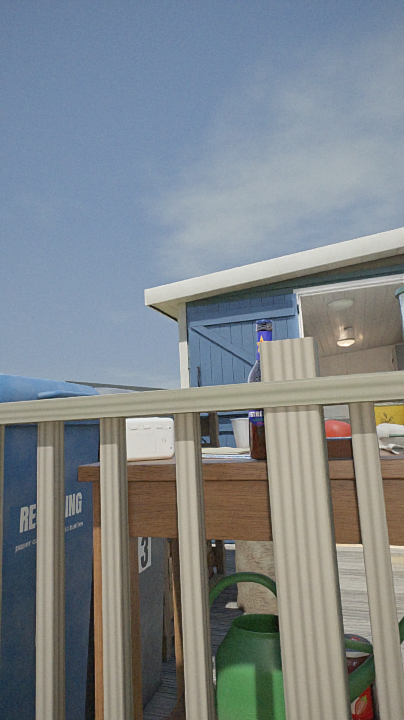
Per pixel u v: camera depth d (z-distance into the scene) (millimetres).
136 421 851
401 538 654
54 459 738
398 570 2692
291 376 602
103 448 705
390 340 7280
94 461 1266
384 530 560
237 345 3667
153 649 1554
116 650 655
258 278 3518
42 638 697
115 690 647
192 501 646
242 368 3629
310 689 545
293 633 559
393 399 553
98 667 761
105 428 709
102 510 692
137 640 791
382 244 3241
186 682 615
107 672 655
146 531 786
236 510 739
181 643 1068
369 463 576
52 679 683
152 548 1587
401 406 958
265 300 3648
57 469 743
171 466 744
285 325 3572
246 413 3503
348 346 7362
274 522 584
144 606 1507
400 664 536
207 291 3655
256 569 2181
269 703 831
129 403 671
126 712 650
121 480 701
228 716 864
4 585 926
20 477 986
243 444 1079
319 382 583
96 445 1282
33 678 992
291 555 572
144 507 793
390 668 538
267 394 604
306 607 558
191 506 646
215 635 1970
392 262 3427
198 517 643
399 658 537
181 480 656
